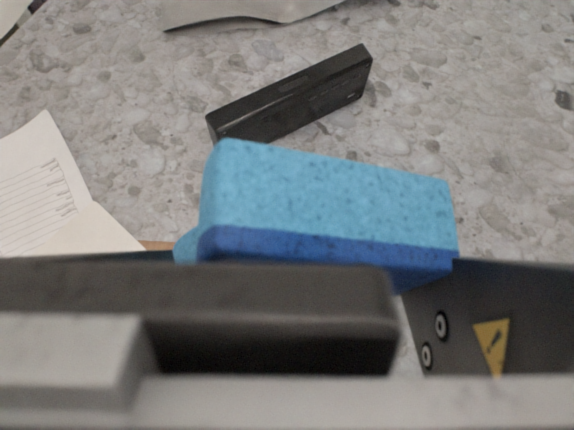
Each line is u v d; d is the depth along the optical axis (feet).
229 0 1.408
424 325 0.377
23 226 1.107
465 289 0.292
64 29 1.387
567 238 1.167
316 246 0.275
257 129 1.124
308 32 1.419
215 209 0.260
